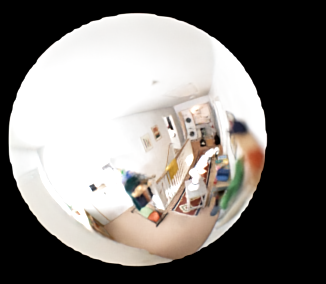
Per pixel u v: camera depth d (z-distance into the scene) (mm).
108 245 241
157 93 1317
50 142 1123
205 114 3923
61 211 226
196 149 3721
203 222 702
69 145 1409
